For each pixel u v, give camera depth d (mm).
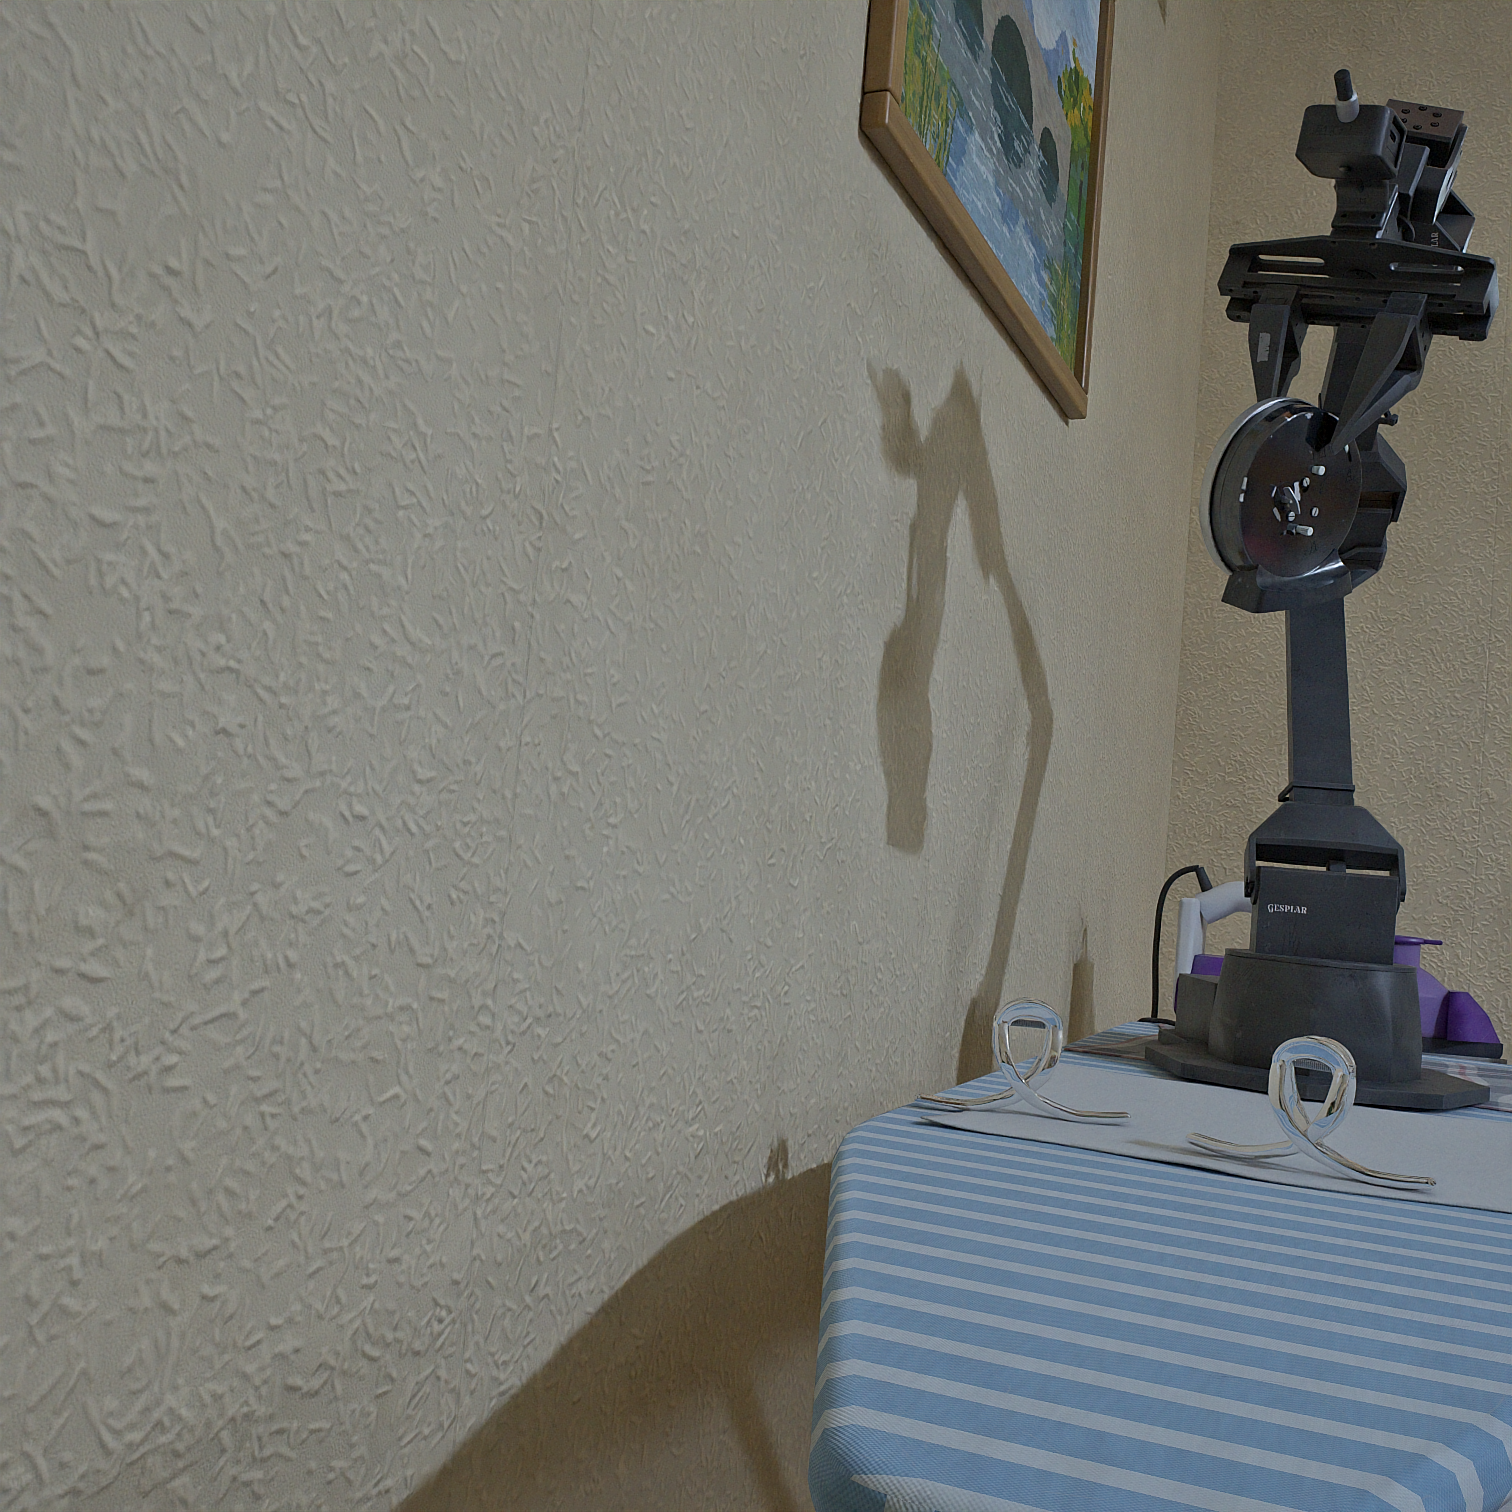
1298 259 2026
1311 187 2027
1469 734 1891
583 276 597
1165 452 1853
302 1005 470
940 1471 301
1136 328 1641
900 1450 311
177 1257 427
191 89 407
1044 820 1371
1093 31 1346
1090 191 1354
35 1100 379
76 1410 396
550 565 587
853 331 868
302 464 456
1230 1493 302
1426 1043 1347
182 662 417
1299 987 952
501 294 546
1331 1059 659
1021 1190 583
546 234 571
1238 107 2077
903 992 1022
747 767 767
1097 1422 336
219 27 414
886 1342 381
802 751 833
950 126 985
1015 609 1235
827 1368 366
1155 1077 972
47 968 381
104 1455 405
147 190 395
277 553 449
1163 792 1982
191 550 417
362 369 479
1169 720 1994
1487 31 1952
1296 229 2031
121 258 389
